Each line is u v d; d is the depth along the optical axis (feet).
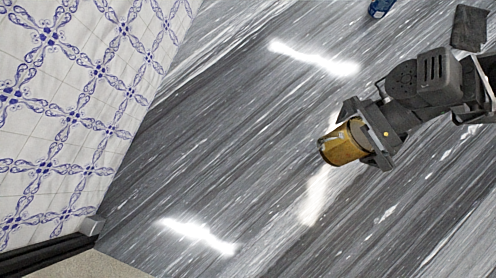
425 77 0.865
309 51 2.214
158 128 2.075
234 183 1.952
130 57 1.668
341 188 1.924
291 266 1.801
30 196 1.305
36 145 1.233
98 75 1.456
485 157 1.956
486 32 2.202
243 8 2.338
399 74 0.956
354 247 1.822
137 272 4.162
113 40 1.471
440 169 1.941
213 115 2.091
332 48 2.216
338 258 1.807
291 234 1.853
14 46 0.987
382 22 2.268
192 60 2.219
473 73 0.849
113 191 1.959
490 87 0.794
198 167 1.989
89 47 1.327
